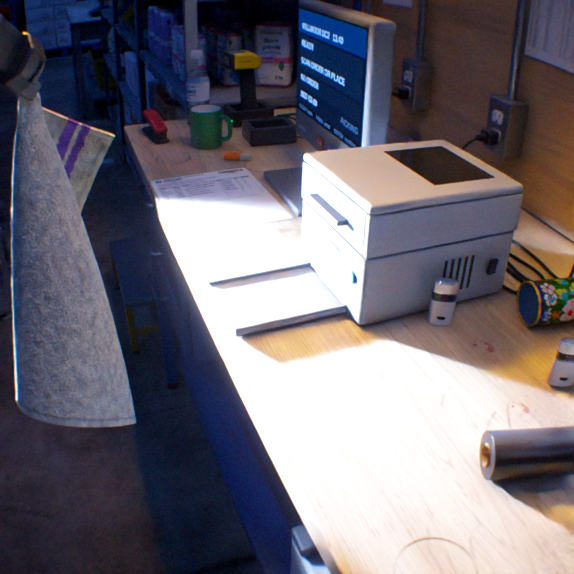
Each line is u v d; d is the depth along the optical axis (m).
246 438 1.674
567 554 0.515
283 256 1.012
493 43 1.177
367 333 0.833
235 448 1.640
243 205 1.180
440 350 0.801
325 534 0.552
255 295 0.888
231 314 0.846
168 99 2.386
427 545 0.537
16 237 0.626
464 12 1.240
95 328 0.693
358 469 0.624
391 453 0.644
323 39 1.105
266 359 0.782
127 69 3.494
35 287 0.636
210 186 1.260
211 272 0.965
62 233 0.640
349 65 1.021
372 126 1.005
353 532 0.553
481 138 1.155
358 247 0.793
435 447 0.650
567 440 0.581
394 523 0.562
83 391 0.678
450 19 1.294
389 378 0.752
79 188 0.703
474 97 1.283
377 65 0.950
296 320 0.840
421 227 0.789
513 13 1.095
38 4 7.042
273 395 0.723
